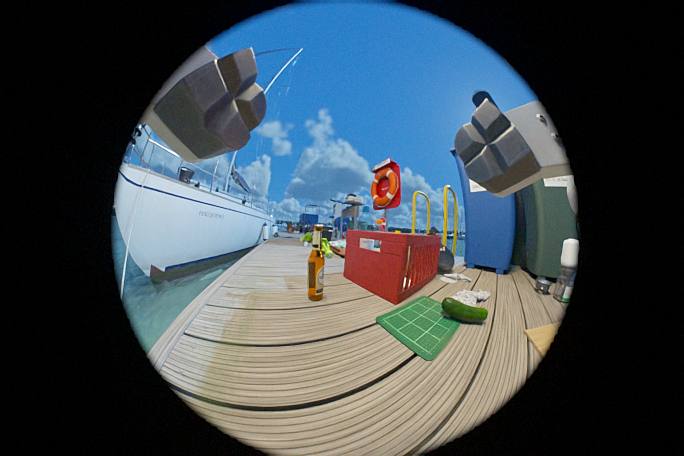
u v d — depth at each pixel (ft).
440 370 0.314
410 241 1.138
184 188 2.228
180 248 2.472
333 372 0.408
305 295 1.226
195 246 3.319
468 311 0.621
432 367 0.354
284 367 0.383
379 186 7.580
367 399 0.247
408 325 0.772
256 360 0.363
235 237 6.290
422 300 1.132
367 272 1.483
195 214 3.047
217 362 0.221
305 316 0.880
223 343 0.372
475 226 2.050
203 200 3.338
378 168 7.087
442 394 0.166
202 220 3.495
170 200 1.702
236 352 0.352
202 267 4.042
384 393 0.269
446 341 0.507
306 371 0.391
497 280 1.220
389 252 1.239
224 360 0.259
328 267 2.331
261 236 10.448
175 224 2.106
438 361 0.381
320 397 0.251
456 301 0.740
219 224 4.645
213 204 3.976
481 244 1.900
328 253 2.977
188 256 2.965
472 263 2.078
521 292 0.569
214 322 0.470
